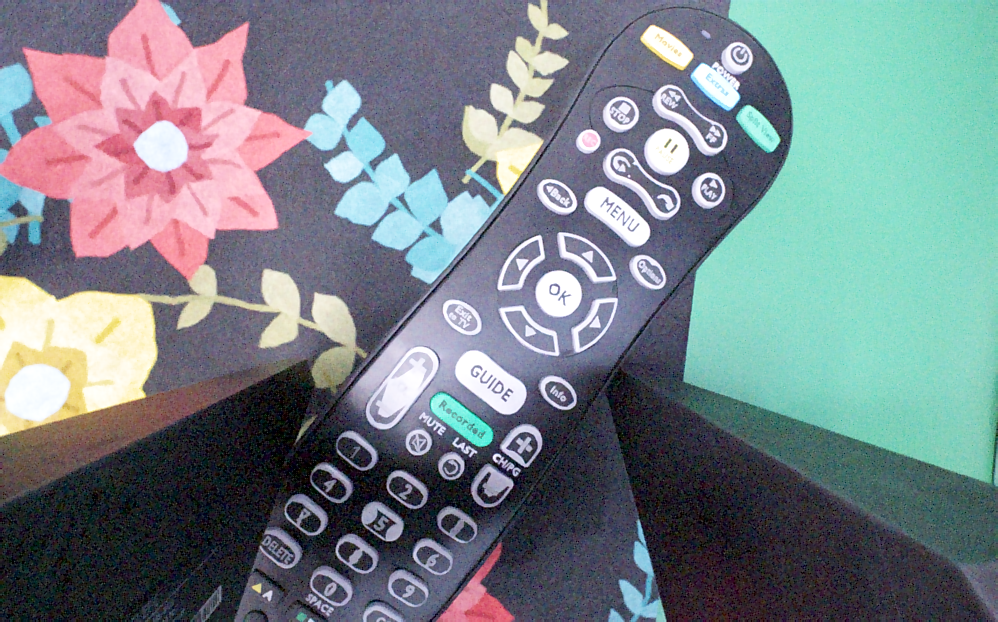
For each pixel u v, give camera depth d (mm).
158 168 127
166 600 65
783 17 154
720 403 86
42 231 123
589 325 111
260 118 130
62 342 124
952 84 161
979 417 161
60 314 123
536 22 140
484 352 111
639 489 104
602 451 141
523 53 139
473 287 110
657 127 117
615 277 112
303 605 106
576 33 141
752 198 123
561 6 141
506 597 137
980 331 161
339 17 133
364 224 133
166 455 65
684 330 145
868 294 156
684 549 82
